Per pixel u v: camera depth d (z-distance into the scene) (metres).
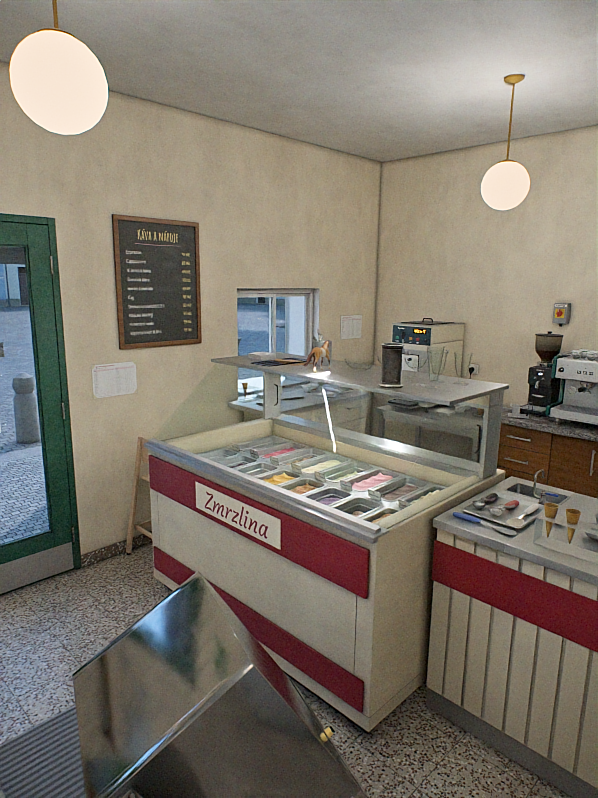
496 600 2.078
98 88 1.501
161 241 3.569
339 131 4.002
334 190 4.643
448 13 2.232
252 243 4.112
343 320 4.982
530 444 3.790
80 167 3.147
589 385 3.572
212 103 3.404
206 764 1.382
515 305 4.332
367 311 5.213
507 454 3.919
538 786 2.039
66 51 1.426
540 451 3.748
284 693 1.588
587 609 1.842
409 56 2.661
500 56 2.648
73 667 2.633
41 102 1.450
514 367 4.407
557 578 1.907
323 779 1.568
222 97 3.290
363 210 4.946
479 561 2.107
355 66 2.792
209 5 2.191
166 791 1.346
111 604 3.147
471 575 2.140
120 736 1.414
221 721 1.377
